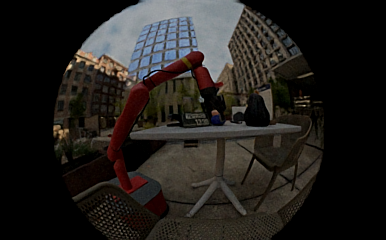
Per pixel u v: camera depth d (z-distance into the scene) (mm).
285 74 1237
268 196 460
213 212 522
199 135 238
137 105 322
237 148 2091
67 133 2275
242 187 765
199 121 366
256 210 379
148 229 127
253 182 779
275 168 381
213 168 1334
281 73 1326
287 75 1211
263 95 350
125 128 353
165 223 172
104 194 93
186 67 338
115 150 382
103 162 622
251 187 710
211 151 2110
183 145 2775
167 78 351
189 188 910
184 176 1175
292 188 295
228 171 1177
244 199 576
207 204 639
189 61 320
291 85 1430
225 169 1248
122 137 369
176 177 1151
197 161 1645
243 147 2103
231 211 483
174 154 2056
